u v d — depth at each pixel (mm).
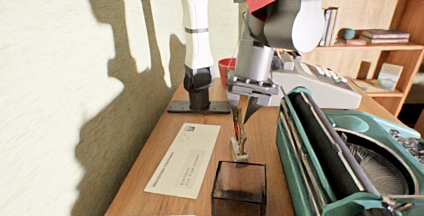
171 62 847
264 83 329
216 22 1601
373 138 364
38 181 272
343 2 1447
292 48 273
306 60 1659
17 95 245
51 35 291
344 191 241
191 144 527
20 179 249
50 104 290
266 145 515
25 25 254
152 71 652
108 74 424
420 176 289
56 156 300
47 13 284
